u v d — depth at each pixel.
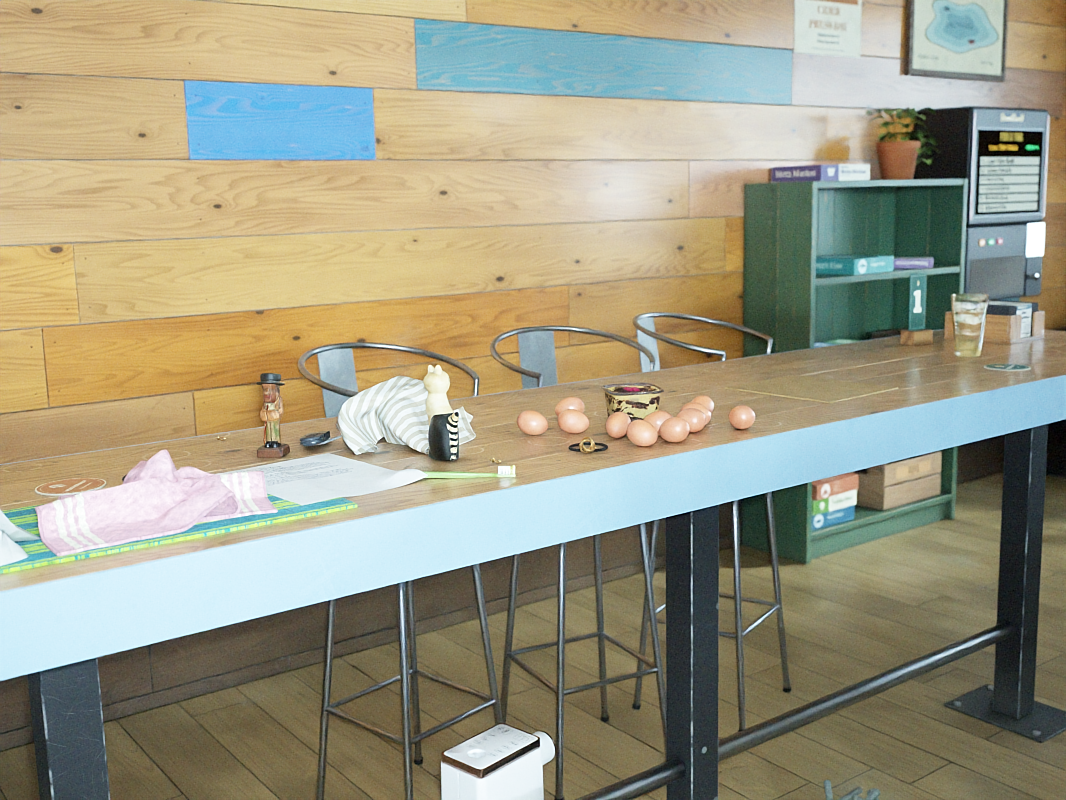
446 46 3.744
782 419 2.124
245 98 3.366
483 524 1.643
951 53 5.308
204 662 3.501
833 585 4.357
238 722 3.322
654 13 4.249
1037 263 5.437
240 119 3.365
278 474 1.764
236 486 1.614
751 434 1.999
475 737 2.419
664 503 1.853
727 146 4.553
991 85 5.559
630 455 1.859
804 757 3.037
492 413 2.251
